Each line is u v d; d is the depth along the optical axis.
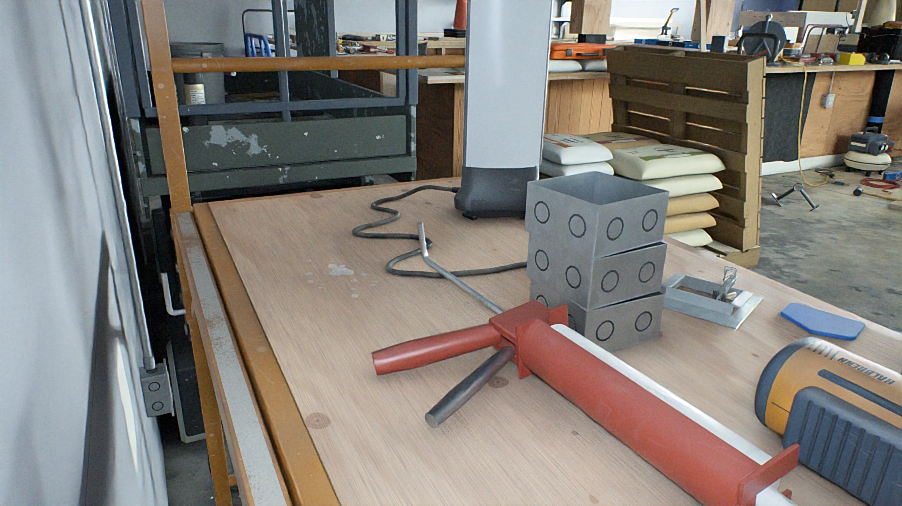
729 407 0.560
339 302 0.745
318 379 0.589
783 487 0.465
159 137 1.523
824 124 5.629
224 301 0.791
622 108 3.877
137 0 7.958
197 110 1.537
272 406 0.549
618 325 0.640
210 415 1.271
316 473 0.471
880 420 0.430
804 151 5.631
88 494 0.500
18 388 0.338
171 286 2.251
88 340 0.645
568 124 4.354
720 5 6.966
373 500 0.444
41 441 0.371
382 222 1.015
